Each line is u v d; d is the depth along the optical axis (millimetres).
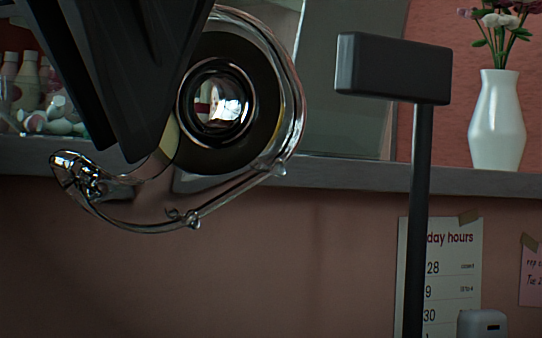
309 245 1057
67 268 879
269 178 976
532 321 1289
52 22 400
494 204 1254
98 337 895
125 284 915
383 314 1121
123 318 912
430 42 1773
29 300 856
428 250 1171
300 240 1049
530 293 1288
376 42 902
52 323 868
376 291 1116
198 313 964
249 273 1005
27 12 403
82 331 886
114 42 377
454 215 1205
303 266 1050
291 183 994
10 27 2767
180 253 954
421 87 936
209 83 2071
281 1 1844
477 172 1175
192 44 392
